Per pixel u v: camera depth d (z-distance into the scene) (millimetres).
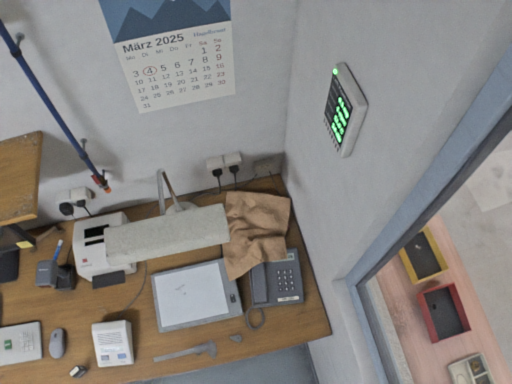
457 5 353
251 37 937
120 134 1131
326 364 1479
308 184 1178
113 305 1304
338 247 999
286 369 1850
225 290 1296
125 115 1066
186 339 1242
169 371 1186
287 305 1298
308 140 1068
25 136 999
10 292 1322
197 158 1350
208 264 1346
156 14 806
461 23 356
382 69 556
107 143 1151
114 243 938
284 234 1416
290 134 1270
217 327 1263
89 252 1255
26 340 1206
